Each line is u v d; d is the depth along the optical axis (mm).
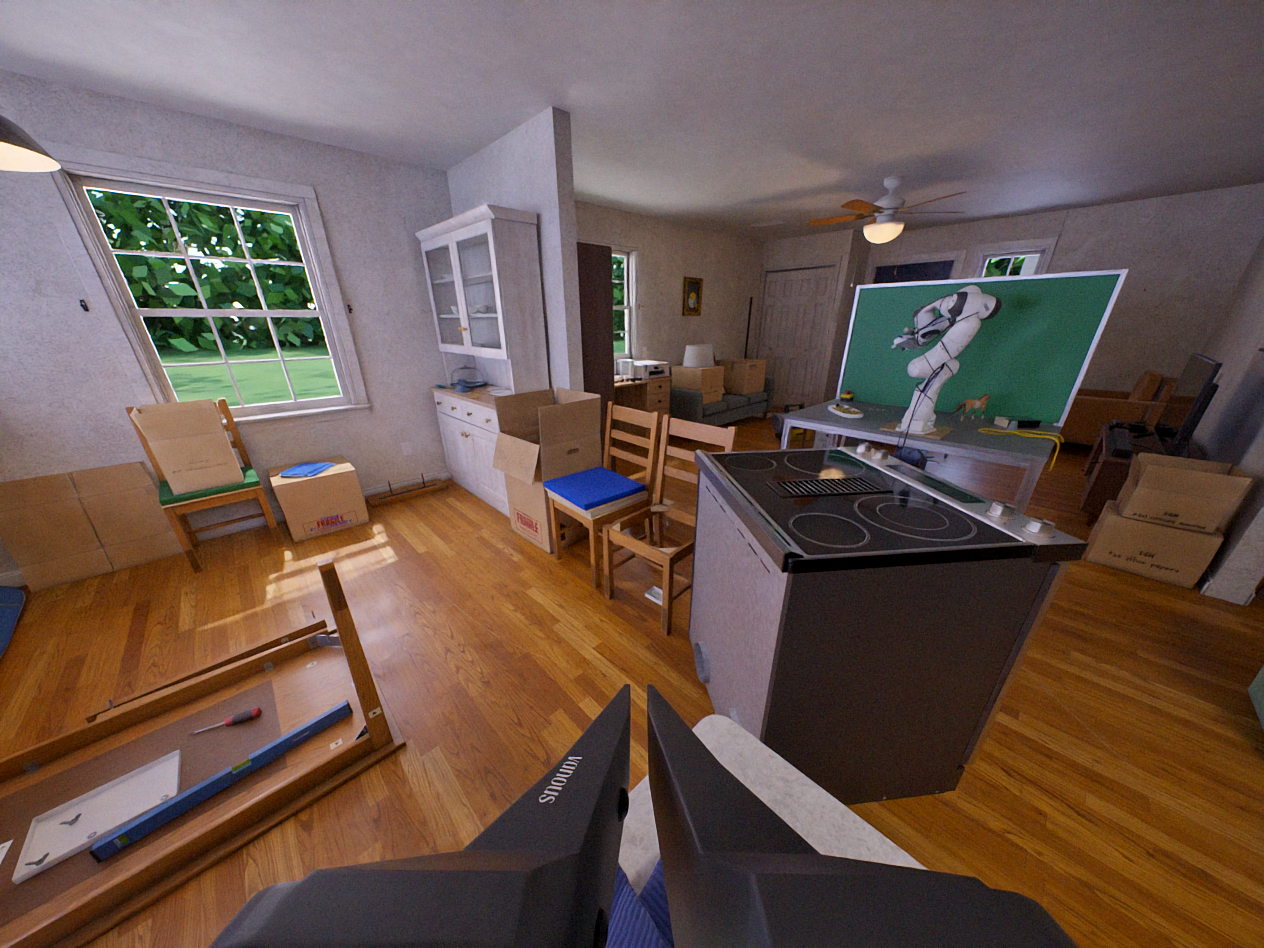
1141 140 2754
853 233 5399
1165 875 1112
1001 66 1914
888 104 2238
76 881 1096
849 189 3715
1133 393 4265
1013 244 4865
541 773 1359
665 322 5264
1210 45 1794
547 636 1943
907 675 1035
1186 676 1716
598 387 3015
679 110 2279
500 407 2606
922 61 1867
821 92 2111
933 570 910
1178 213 4043
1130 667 1760
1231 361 3236
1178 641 1899
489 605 2156
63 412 2287
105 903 1029
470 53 1786
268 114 2314
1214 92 2174
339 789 1319
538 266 2624
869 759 1155
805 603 907
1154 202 4122
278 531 2676
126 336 2351
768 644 1017
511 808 65
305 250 2833
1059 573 956
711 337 5989
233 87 2049
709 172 3249
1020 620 1002
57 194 2084
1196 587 2272
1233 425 2717
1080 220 4478
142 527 2541
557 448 2428
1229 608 2111
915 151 2878
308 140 2639
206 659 1828
